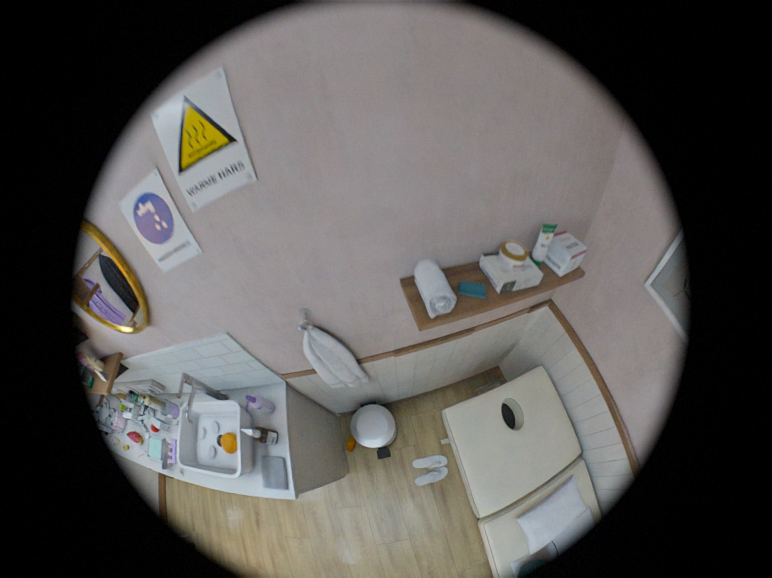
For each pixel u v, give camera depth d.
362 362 0.800
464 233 0.450
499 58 0.152
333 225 0.369
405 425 1.398
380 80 0.192
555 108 0.213
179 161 0.179
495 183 0.360
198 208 0.254
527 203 0.409
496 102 0.224
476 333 0.874
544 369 0.894
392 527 0.870
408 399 1.484
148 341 0.433
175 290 0.352
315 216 0.346
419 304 0.451
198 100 0.126
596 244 0.511
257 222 0.320
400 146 0.283
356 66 0.168
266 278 0.417
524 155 0.310
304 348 0.571
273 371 0.730
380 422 1.067
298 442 0.722
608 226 0.429
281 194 0.298
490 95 0.214
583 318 0.650
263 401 0.657
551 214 0.446
